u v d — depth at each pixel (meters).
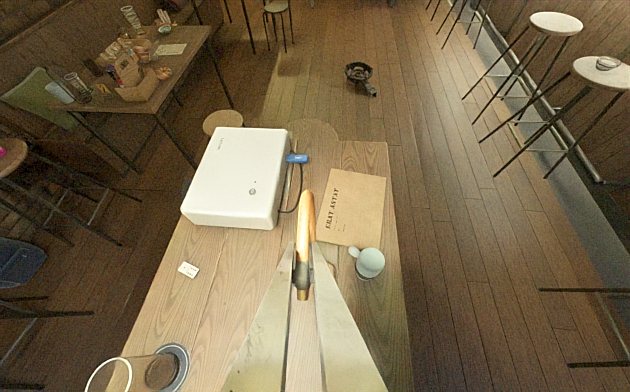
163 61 1.575
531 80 2.094
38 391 1.250
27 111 1.611
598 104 1.702
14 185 1.156
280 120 2.315
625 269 1.433
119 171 1.929
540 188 1.764
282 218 0.621
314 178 0.686
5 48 1.499
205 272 0.554
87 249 1.676
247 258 0.567
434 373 1.211
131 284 1.528
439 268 1.489
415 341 1.288
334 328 0.079
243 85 2.664
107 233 1.737
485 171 1.871
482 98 2.345
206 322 0.497
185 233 0.611
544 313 1.329
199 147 2.169
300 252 0.141
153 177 2.003
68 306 1.474
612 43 1.638
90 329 1.398
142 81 1.305
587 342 1.249
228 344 0.474
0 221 1.570
